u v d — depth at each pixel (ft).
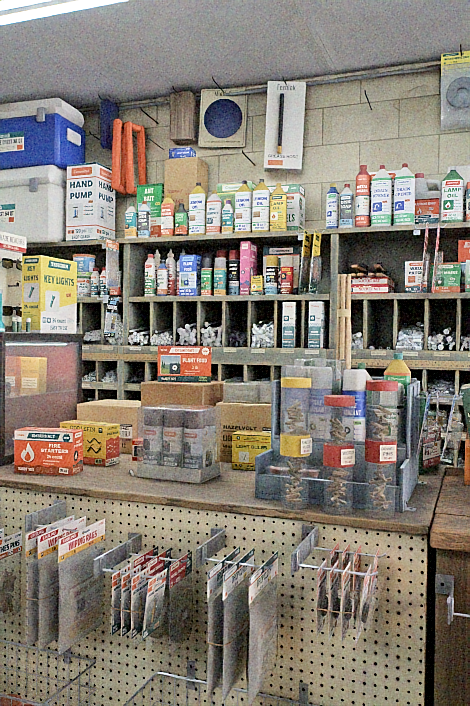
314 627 5.155
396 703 4.937
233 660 4.687
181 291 11.505
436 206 10.380
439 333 10.282
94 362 12.635
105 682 5.838
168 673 5.615
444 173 10.912
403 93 11.134
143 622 5.020
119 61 11.115
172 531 5.587
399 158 11.168
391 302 10.996
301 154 11.392
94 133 13.299
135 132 12.966
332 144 11.574
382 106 11.260
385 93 11.240
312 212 11.715
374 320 11.098
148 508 5.667
